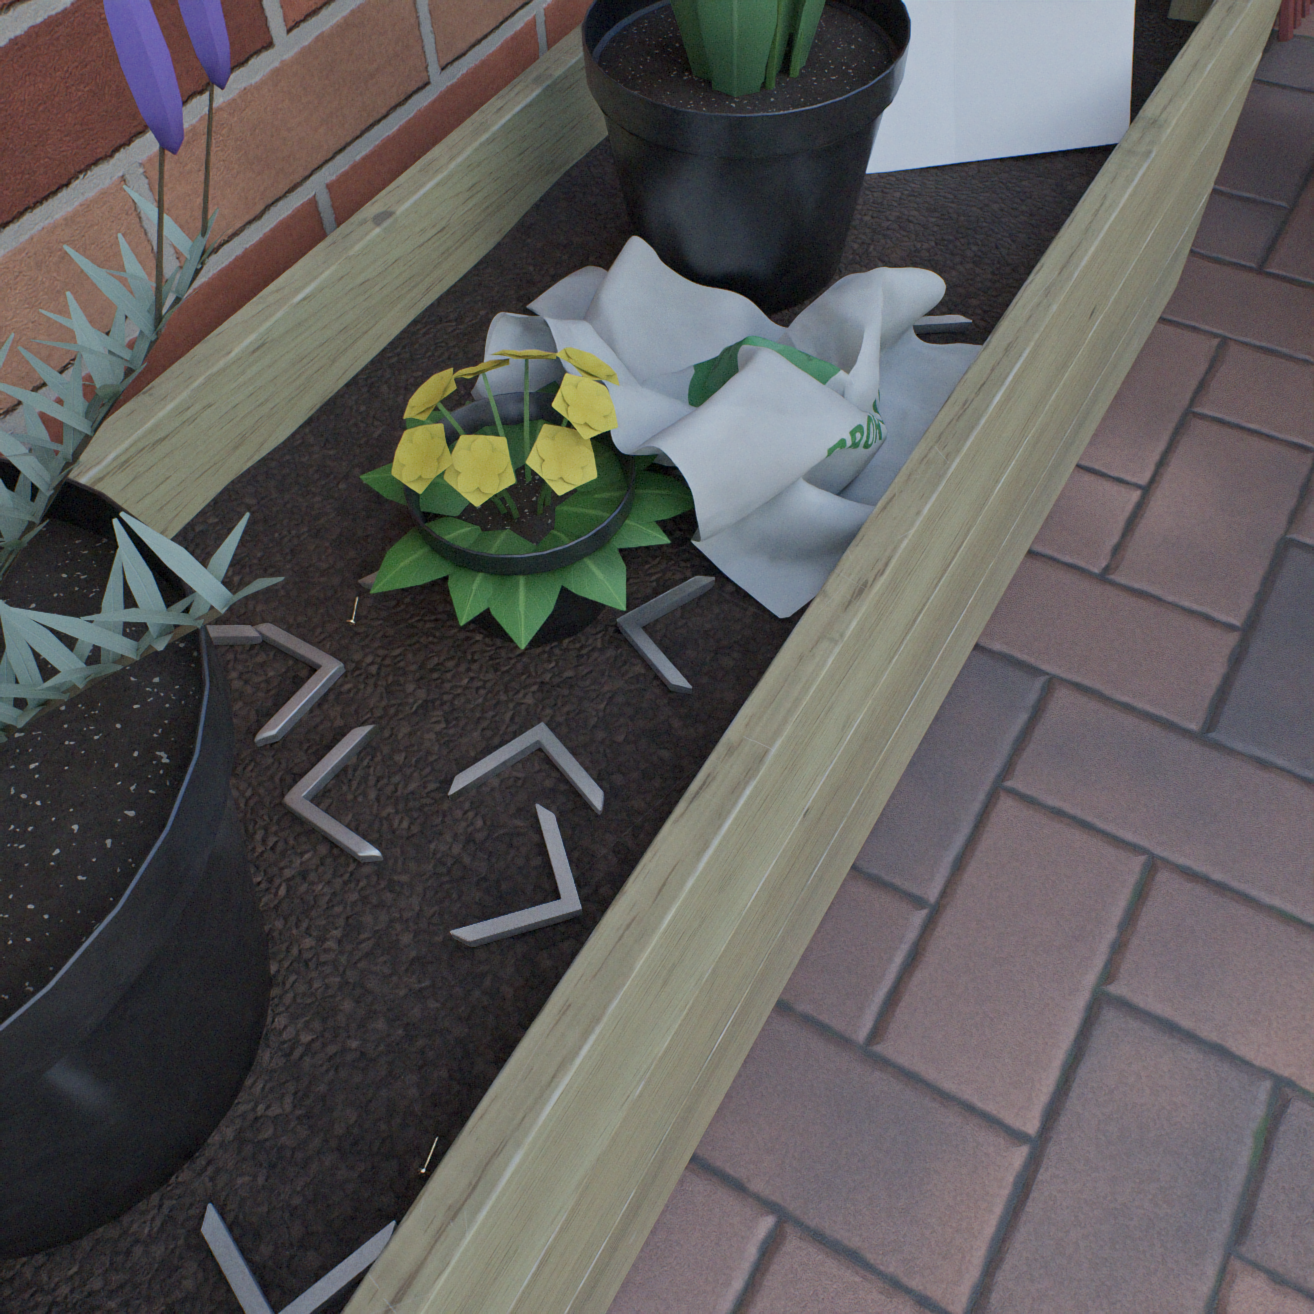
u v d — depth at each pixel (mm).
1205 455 995
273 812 519
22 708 355
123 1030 339
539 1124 382
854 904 778
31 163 574
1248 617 900
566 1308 529
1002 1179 681
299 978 474
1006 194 761
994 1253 660
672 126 594
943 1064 718
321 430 659
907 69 760
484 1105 385
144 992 339
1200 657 880
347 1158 436
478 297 718
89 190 605
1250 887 777
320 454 650
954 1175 683
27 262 591
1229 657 879
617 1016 411
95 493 379
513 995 474
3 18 538
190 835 323
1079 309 662
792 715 466
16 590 381
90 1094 344
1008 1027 729
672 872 429
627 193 671
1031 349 586
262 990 452
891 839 803
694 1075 576
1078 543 946
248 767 536
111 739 348
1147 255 815
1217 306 1101
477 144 698
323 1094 451
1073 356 712
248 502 626
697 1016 527
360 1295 355
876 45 651
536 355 515
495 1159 375
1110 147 782
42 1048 296
